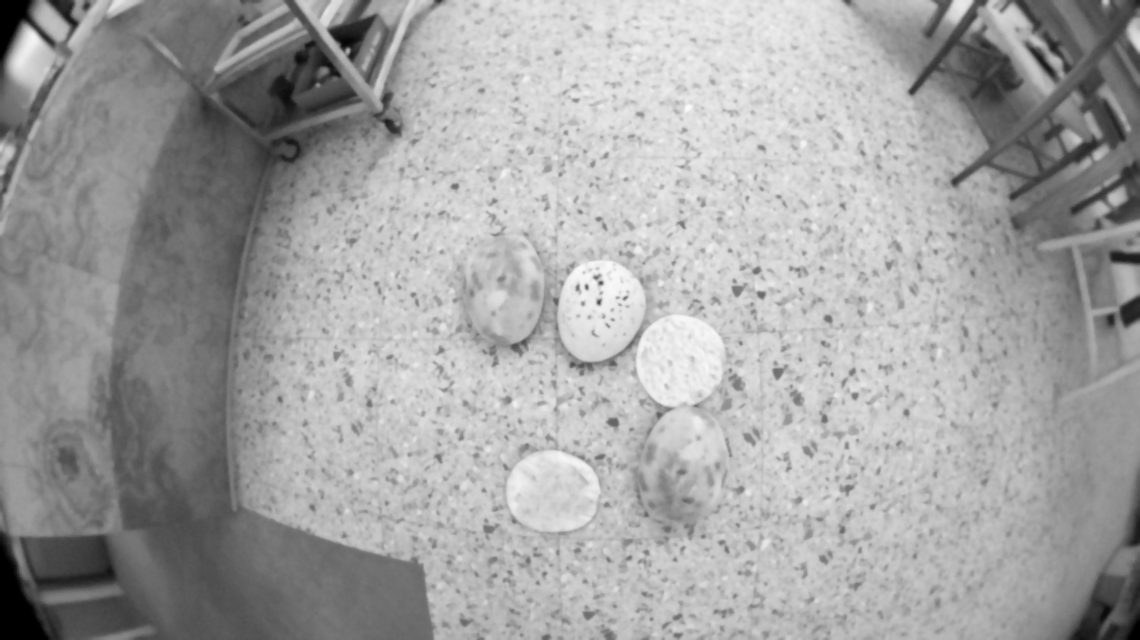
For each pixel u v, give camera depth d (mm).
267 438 755
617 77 893
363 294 814
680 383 717
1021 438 591
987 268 710
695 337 734
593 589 645
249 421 769
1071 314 632
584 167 838
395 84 959
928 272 726
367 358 780
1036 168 758
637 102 870
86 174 280
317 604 649
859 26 917
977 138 798
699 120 848
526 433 725
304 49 864
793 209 784
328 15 529
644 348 737
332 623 636
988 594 485
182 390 609
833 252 756
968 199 756
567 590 647
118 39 236
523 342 764
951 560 553
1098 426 505
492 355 762
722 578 629
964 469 609
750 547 640
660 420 690
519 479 694
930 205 762
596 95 883
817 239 765
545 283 786
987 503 571
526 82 910
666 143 839
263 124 871
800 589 603
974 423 631
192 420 627
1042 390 607
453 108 911
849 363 703
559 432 721
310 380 780
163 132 496
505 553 673
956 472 611
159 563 660
